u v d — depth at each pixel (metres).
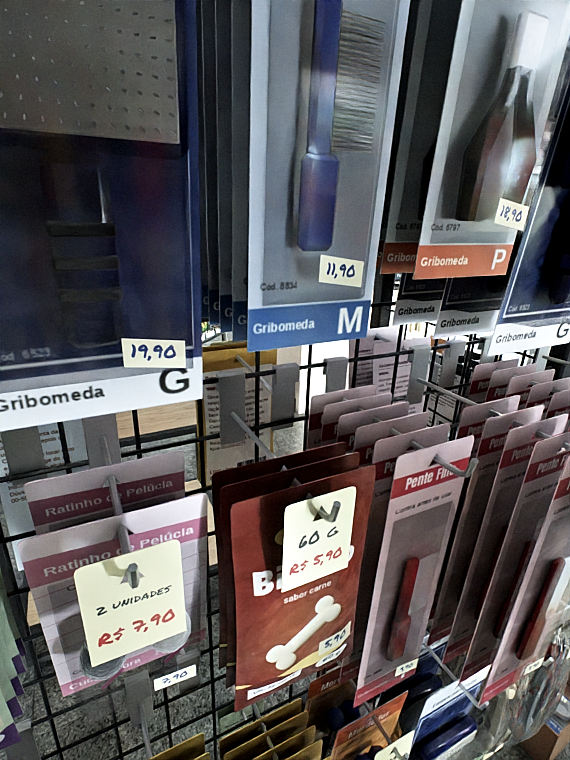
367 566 0.344
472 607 0.397
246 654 0.269
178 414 1.332
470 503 0.365
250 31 0.174
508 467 0.331
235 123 0.184
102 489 0.264
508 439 0.316
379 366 0.515
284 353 3.066
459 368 0.762
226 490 0.241
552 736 1.074
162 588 0.206
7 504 0.393
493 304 0.364
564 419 0.342
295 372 0.368
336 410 0.355
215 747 0.513
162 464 0.275
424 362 0.434
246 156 0.191
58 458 0.402
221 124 0.200
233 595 0.271
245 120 0.185
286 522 0.228
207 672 1.315
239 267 0.209
